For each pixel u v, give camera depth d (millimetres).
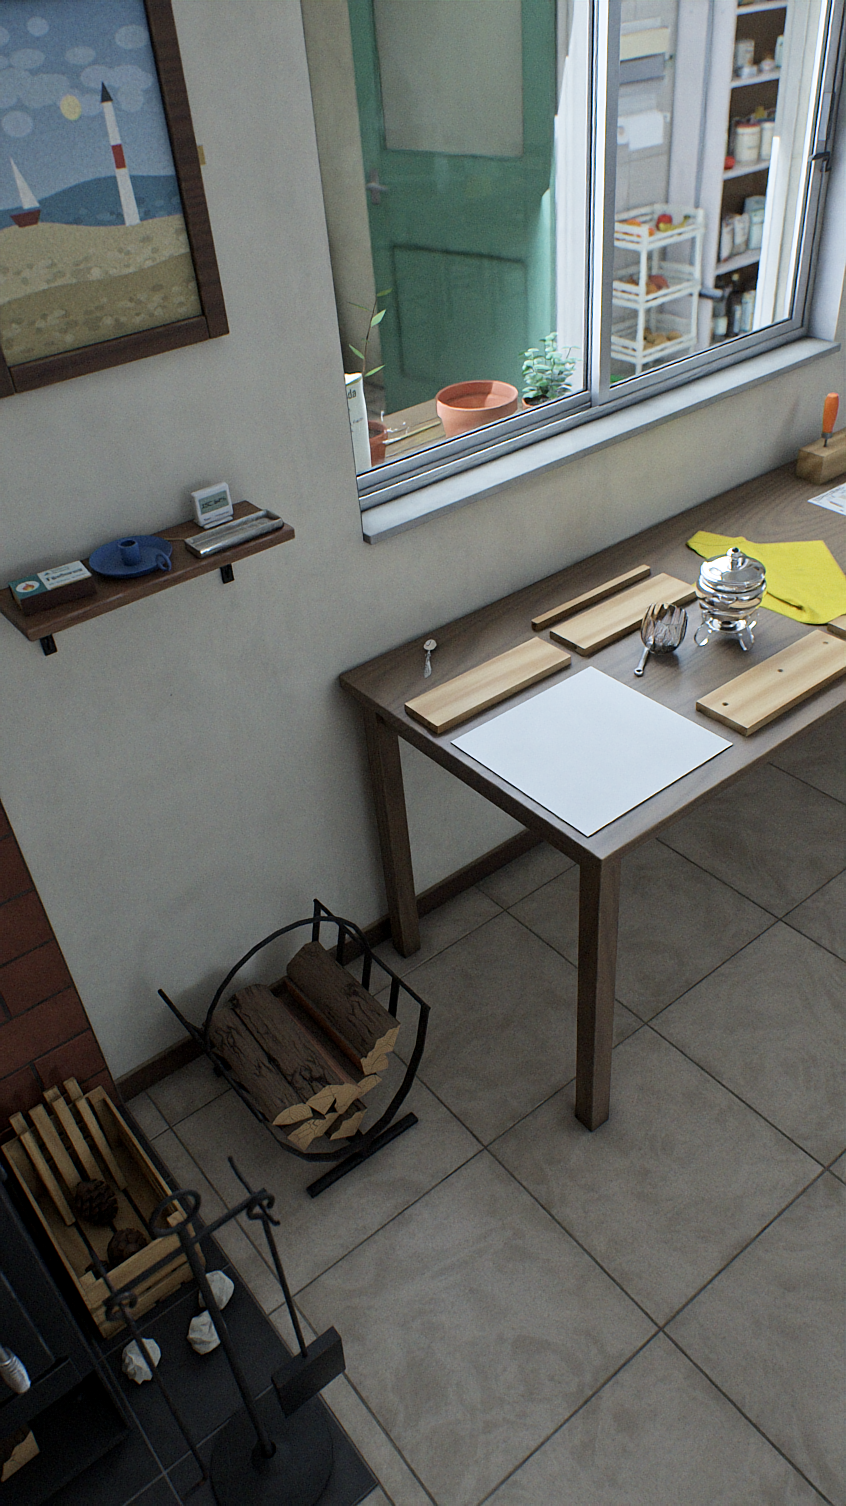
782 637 2090
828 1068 2209
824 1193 1999
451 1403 1762
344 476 1910
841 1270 1887
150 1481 1699
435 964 2502
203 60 1461
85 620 1553
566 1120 2157
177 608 1817
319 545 1943
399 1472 1689
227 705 1973
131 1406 1788
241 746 2037
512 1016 2369
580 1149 2105
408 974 2484
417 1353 1827
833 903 2564
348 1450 1714
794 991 2368
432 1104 2208
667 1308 1857
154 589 1600
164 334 1572
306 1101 1980
